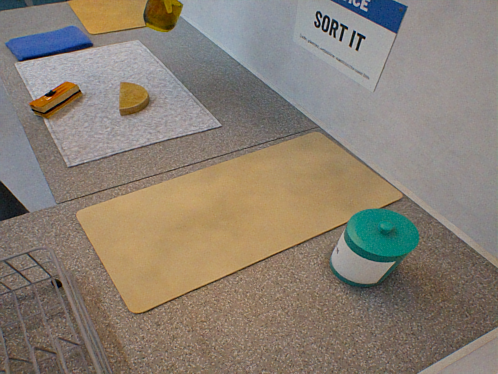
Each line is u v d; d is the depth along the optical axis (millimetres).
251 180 850
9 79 1108
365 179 860
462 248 746
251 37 1094
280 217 781
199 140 944
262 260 717
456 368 514
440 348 614
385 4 663
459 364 540
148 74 1136
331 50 834
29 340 607
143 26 1348
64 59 1183
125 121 981
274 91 1097
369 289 681
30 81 1097
